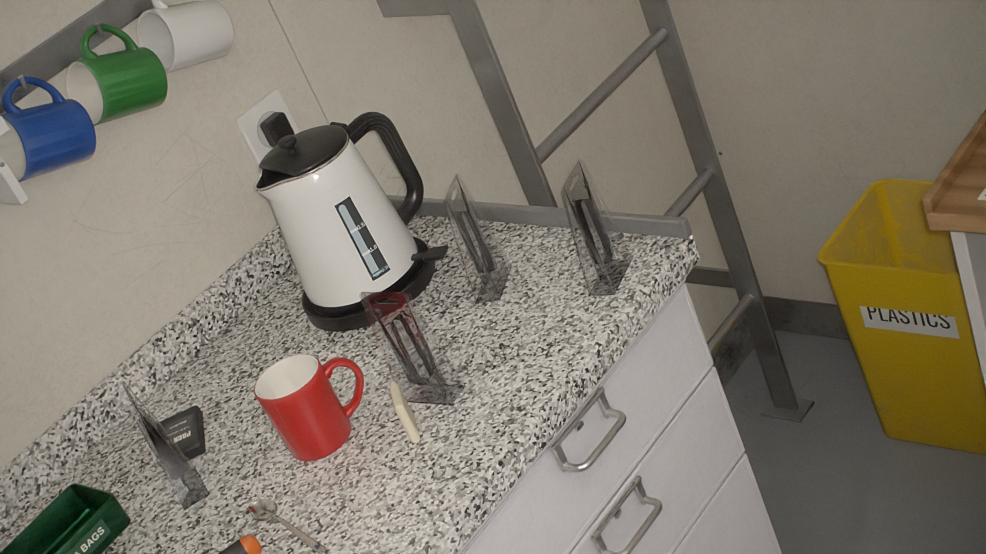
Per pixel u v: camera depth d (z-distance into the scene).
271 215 1.979
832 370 2.825
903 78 2.399
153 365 1.839
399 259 1.782
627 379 1.646
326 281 1.767
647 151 2.631
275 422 1.557
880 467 2.555
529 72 2.359
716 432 1.803
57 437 1.744
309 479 1.556
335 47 2.036
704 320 2.832
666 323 1.695
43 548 1.621
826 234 2.739
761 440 2.732
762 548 1.920
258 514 1.531
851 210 2.486
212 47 1.783
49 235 1.724
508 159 2.341
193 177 1.874
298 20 1.981
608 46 2.511
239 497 1.577
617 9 2.520
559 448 1.553
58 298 1.742
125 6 1.762
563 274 1.712
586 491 1.608
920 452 2.549
